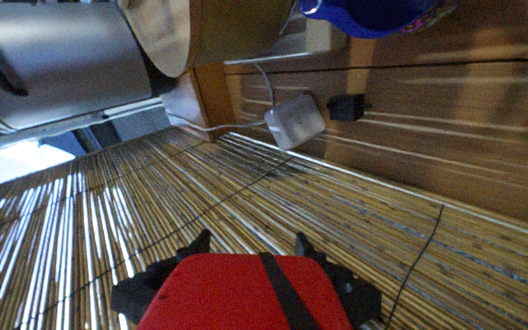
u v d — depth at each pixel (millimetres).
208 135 576
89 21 416
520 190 224
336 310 93
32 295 244
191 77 500
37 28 371
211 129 556
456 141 248
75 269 269
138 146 679
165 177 463
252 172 422
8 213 421
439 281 195
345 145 370
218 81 558
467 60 213
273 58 335
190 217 330
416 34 233
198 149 583
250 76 486
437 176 280
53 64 387
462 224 242
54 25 385
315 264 135
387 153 318
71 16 403
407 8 226
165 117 4285
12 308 234
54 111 436
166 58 258
